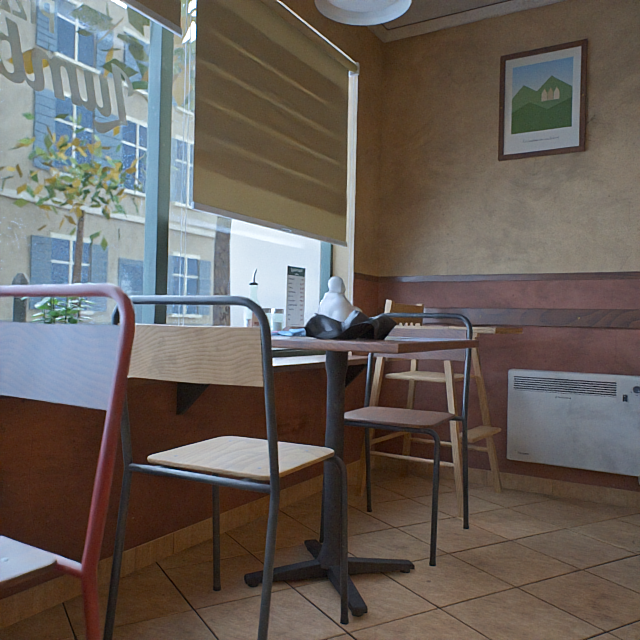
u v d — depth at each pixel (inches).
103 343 36.84
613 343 111.52
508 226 121.47
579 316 113.93
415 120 131.88
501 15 123.15
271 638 61.19
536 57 119.12
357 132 125.98
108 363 36.20
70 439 68.37
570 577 78.13
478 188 124.66
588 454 109.78
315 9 111.32
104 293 37.25
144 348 55.51
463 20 126.27
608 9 113.35
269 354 49.87
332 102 119.23
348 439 124.44
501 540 90.94
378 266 135.44
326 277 127.03
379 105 134.63
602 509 108.12
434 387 128.29
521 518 101.70
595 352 112.98
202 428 86.89
